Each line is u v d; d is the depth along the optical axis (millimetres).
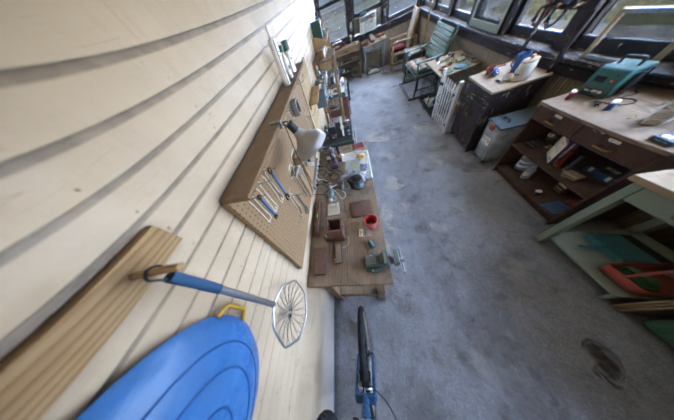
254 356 616
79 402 334
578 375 1375
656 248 1603
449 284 1803
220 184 627
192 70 599
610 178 1644
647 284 1463
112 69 425
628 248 1623
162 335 425
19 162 313
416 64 3816
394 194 2681
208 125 620
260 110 976
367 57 6043
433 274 1889
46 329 299
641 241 1641
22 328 300
